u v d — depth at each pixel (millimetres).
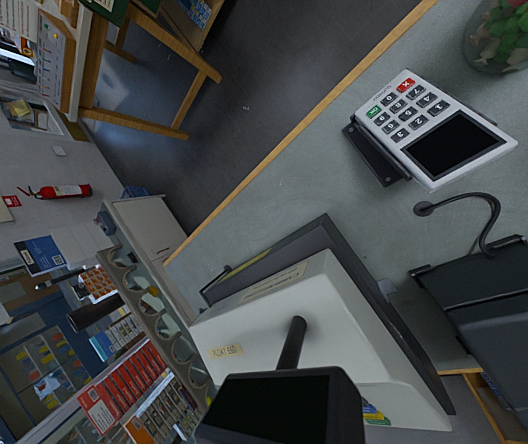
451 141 175
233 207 457
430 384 257
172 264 670
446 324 312
